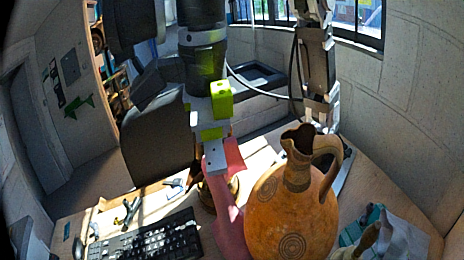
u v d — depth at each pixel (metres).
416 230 0.209
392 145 0.375
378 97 0.400
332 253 0.276
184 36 0.148
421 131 0.262
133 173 0.460
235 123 0.723
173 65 0.161
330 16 0.253
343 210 0.344
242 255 0.281
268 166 0.499
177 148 0.510
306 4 0.231
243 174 0.488
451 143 0.157
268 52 0.995
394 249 0.179
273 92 0.746
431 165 0.231
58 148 1.360
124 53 0.115
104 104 1.804
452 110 0.147
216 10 0.143
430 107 0.222
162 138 0.476
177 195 0.449
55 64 1.053
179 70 0.167
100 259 0.248
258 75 0.885
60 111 1.336
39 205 0.592
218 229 0.350
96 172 1.676
